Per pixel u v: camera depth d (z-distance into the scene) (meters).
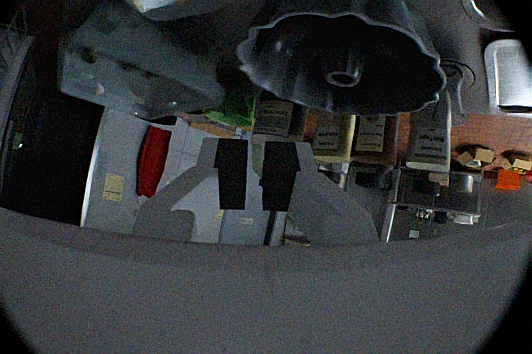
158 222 0.056
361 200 5.496
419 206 3.880
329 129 0.548
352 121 0.543
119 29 0.427
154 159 2.859
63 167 6.035
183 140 3.135
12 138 2.344
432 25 0.248
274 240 4.375
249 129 3.164
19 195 4.338
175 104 0.800
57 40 2.133
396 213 4.837
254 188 4.128
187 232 0.055
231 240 3.892
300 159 0.079
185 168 3.184
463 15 0.199
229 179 0.077
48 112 5.554
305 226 0.079
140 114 2.654
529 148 1.920
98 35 0.451
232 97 0.682
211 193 0.076
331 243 0.055
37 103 4.427
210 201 0.077
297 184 0.076
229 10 0.346
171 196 0.063
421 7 0.226
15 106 2.406
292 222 4.658
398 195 4.893
